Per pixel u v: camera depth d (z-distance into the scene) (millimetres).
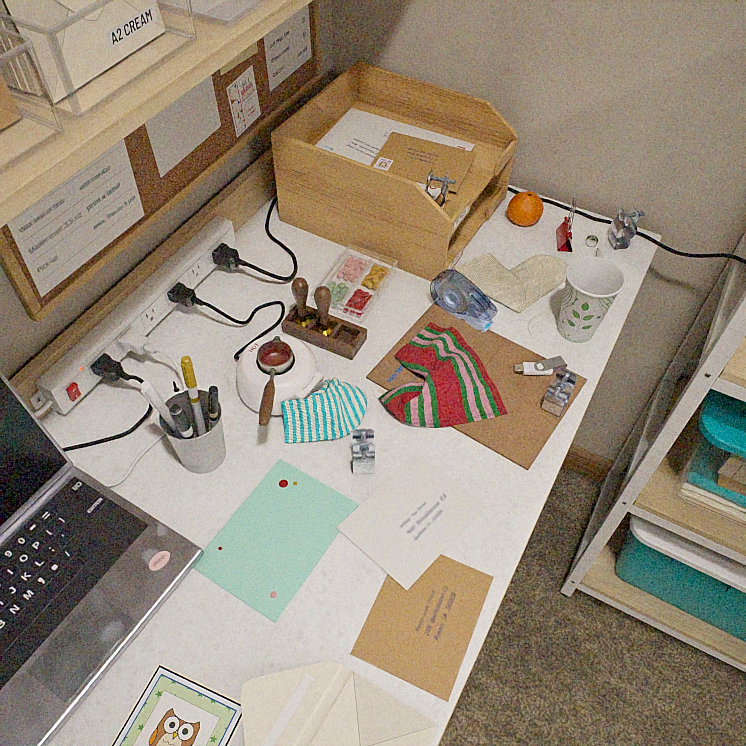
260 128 1118
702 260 1178
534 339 1010
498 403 930
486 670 1450
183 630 743
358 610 760
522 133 1179
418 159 1101
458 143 1134
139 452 879
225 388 945
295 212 1130
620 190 1163
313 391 903
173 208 1026
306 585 776
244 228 1151
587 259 963
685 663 1466
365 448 814
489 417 915
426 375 934
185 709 693
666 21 953
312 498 842
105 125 556
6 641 716
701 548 1262
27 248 802
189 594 767
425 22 1125
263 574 781
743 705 1417
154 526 800
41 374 874
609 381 1486
